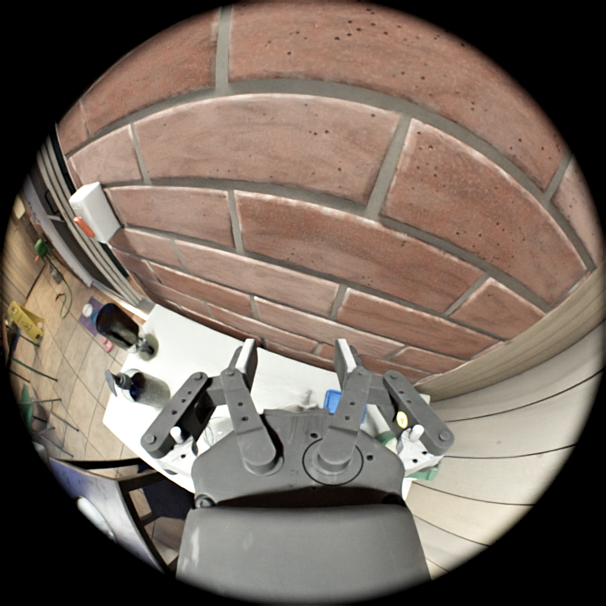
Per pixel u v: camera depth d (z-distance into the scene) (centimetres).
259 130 10.6
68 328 110.5
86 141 9.8
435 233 13.0
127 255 33.3
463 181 8.9
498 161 6.6
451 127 6.8
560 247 6.9
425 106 6.4
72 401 79.3
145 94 7.0
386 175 11.3
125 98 6.6
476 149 7.0
